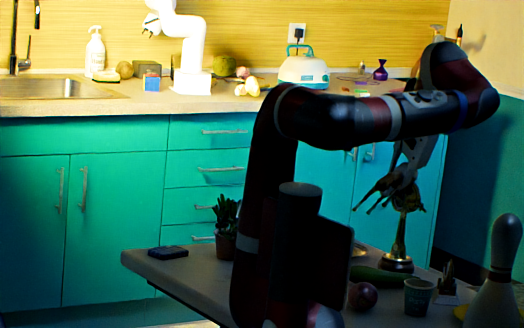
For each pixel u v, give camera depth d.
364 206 5.810
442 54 2.917
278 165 2.794
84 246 5.166
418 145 3.069
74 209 5.094
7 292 5.058
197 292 3.533
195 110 5.182
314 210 2.616
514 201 6.237
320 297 2.650
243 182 5.450
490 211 6.370
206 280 3.633
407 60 6.435
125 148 5.124
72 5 5.473
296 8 6.025
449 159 6.566
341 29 6.185
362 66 6.215
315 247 2.642
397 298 3.631
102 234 5.190
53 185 5.018
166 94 5.281
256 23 5.943
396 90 5.838
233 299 2.870
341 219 5.768
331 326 2.719
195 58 5.326
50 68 5.506
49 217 5.050
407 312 3.495
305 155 5.566
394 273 3.713
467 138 6.450
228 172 5.398
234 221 3.791
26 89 5.347
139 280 5.341
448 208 6.604
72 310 5.304
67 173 5.032
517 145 6.188
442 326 3.440
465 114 2.808
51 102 4.911
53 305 5.177
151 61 5.637
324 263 2.627
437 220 6.677
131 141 5.128
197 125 5.256
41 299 5.142
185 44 5.321
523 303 4.738
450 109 2.780
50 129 4.940
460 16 6.412
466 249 6.528
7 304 5.074
